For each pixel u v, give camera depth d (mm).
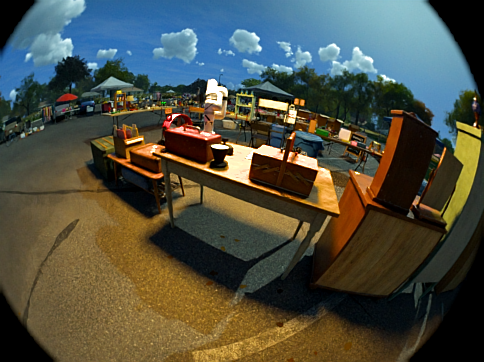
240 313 770
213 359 459
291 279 1020
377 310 575
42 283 385
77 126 5344
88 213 1284
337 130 7887
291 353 479
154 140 3805
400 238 501
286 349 512
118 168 1990
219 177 861
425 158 366
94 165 2212
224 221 1583
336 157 4416
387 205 538
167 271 989
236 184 828
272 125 3627
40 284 361
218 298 861
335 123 7610
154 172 1405
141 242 1173
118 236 1160
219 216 1643
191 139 969
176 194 1896
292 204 784
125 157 1599
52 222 962
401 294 586
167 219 1492
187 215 1592
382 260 582
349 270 708
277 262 1174
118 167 1986
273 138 3742
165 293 826
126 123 5775
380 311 552
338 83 33511
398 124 438
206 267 1083
